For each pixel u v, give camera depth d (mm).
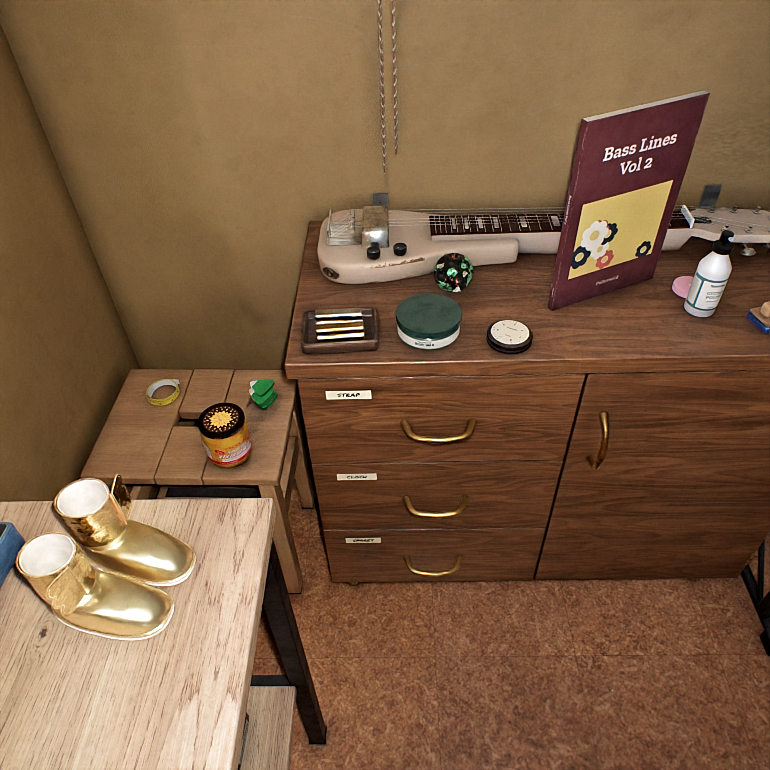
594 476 1134
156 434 1280
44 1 992
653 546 1293
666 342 953
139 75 1067
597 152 844
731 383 974
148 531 700
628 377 966
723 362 936
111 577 660
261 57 1047
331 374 955
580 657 1394
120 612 638
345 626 1459
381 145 1149
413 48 1037
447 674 1376
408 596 1507
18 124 1056
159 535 700
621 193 912
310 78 1070
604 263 993
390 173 1186
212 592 686
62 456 1173
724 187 1203
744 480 1141
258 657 1414
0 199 1004
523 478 1139
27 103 1083
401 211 1172
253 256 1312
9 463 1015
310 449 1085
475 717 1313
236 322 1433
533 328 985
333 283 1085
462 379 970
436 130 1130
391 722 1311
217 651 640
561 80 1071
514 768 1245
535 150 1155
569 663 1385
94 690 616
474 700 1337
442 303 976
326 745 1284
